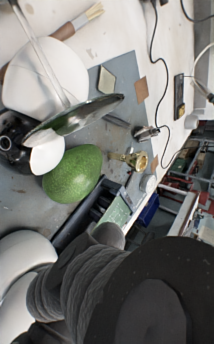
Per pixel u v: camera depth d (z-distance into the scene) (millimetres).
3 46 130
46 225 214
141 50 281
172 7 330
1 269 124
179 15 365
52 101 109
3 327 92
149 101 349
